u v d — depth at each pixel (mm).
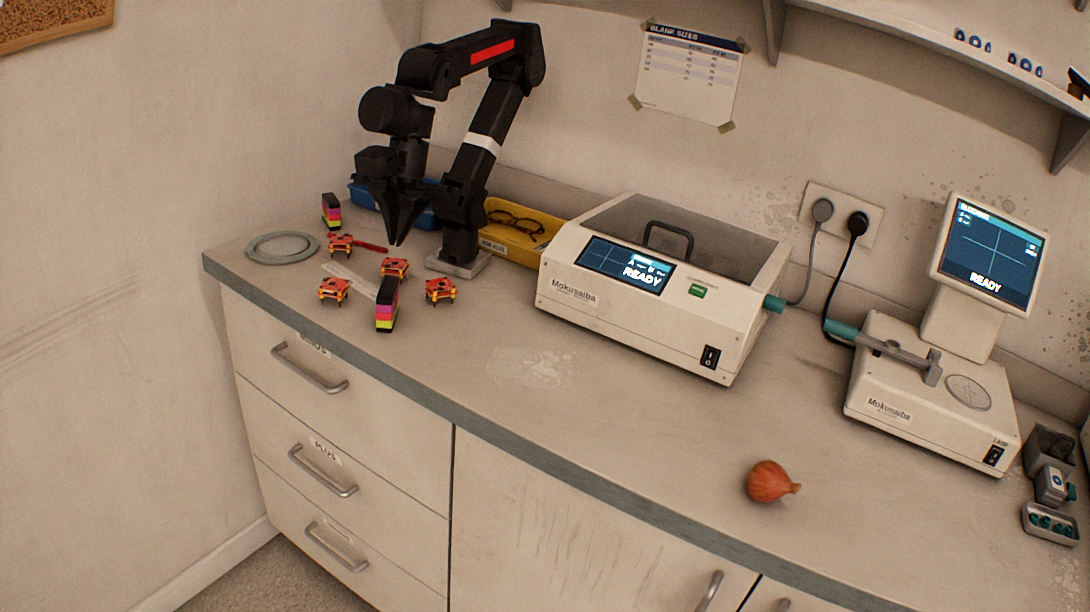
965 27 765
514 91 988
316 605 1334
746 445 744
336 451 1033
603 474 673
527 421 738
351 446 995
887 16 677
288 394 1054
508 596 926
